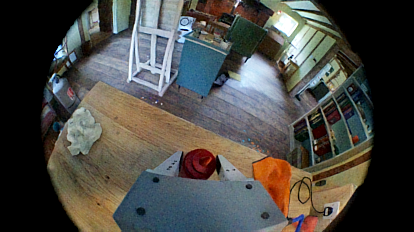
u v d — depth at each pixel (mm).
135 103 366
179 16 754
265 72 2761
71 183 158
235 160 384
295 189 397
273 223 51
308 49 2040
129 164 276
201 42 948
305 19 1823
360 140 568
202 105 1559
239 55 2739
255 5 2399
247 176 368
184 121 395
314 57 1802
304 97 3181
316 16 1130
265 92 2237
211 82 1320
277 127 1854
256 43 2024
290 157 1486
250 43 2078
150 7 701
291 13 2090
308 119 1556
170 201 68
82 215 129
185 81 1413
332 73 2883
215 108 1602
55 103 688
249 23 1674
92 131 241
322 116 1306
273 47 3186
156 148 325
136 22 808
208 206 69
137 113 353
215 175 341
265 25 2930
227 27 2103
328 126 1099
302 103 2835
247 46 2173
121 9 1451
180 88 1584
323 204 312
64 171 158
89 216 142
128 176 259
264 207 68
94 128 247
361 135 565
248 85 2135
